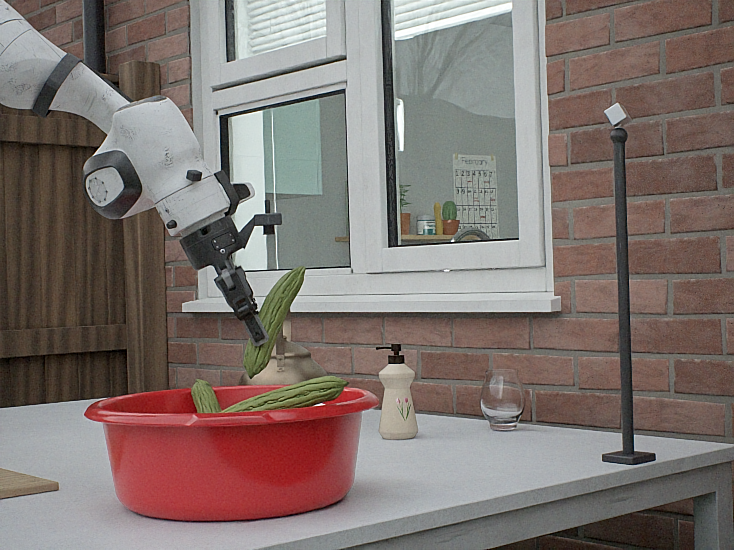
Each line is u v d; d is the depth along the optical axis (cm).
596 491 170.1
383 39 282.3
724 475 193.8
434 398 264.6
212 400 170.0
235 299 150.4
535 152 245.2
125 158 150.1
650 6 220.1
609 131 227.6
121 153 150.3
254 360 150.3
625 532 226.8
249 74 318.7
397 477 173.1
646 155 221.5
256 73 316.3
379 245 281.4
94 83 162.8
